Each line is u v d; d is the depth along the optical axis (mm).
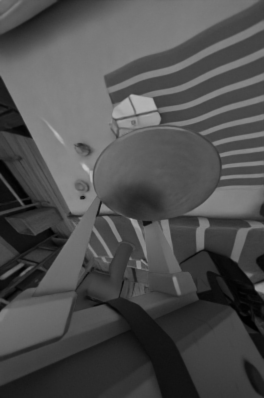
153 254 77
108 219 557
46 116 371
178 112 280
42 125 391
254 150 282
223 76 231
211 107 260
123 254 550
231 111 255
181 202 69
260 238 410
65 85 310
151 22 219
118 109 262
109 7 221
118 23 229
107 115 324
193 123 284
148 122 260
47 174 1201
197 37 213
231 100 246
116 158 51
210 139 293
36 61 298
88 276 424
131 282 2045
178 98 266
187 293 54
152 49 237
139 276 1070
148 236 90
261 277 521
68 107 338
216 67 227
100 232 655
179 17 208
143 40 233
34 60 298
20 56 301
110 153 50
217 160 51
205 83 243
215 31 205
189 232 480
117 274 446
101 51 257
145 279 1073
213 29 205
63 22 248
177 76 247
